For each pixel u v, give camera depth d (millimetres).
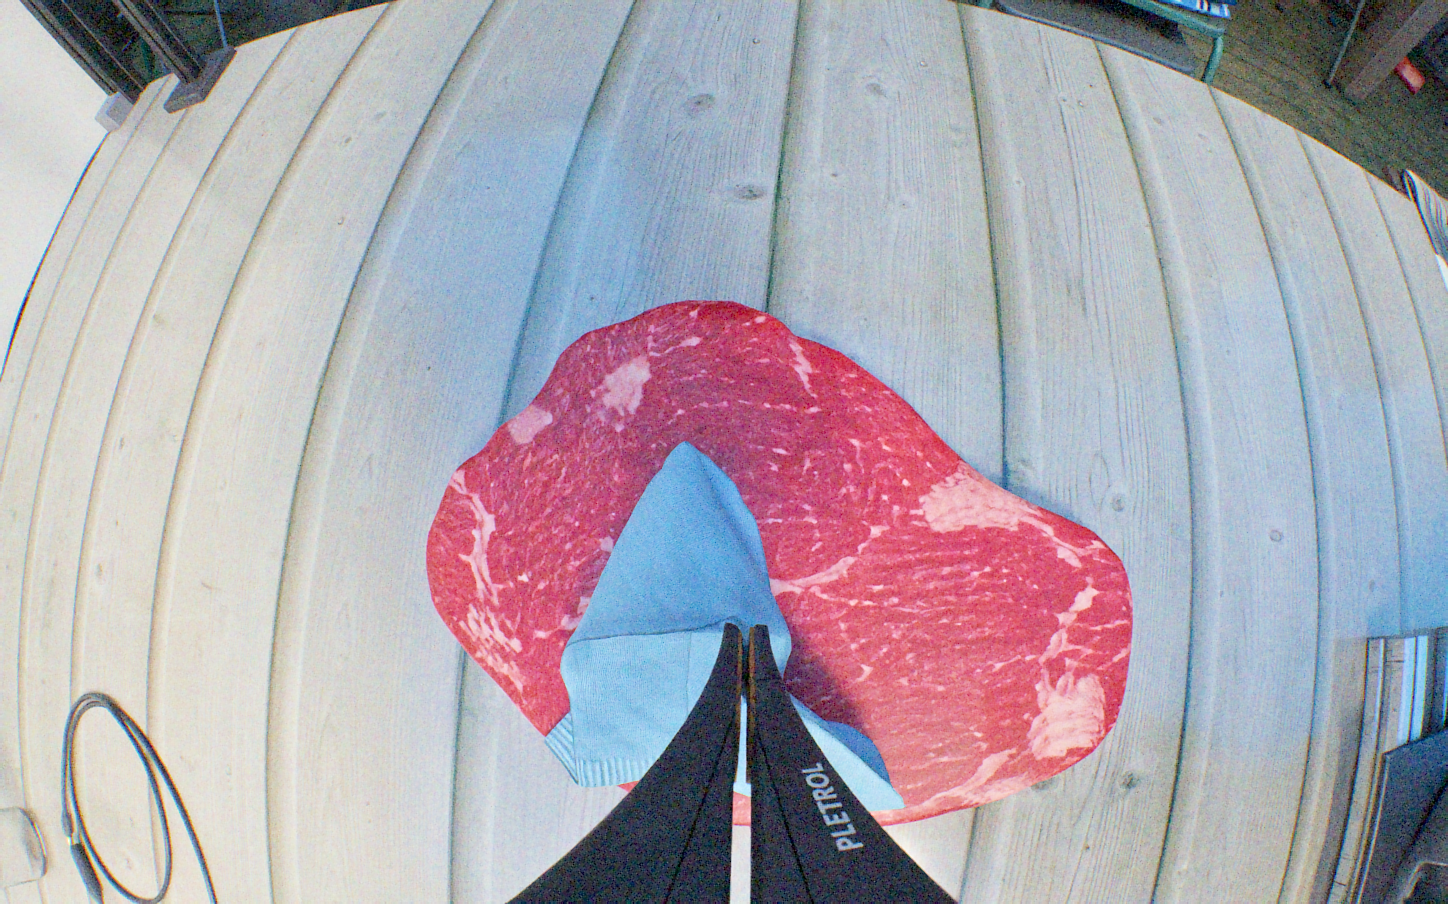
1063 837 185
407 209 256
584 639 163
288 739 190
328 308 242
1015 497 205
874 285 244
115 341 241
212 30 1409
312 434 225
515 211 254
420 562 212
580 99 273
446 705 198
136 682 189
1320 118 1298
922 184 259
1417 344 249
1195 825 182
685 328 217
